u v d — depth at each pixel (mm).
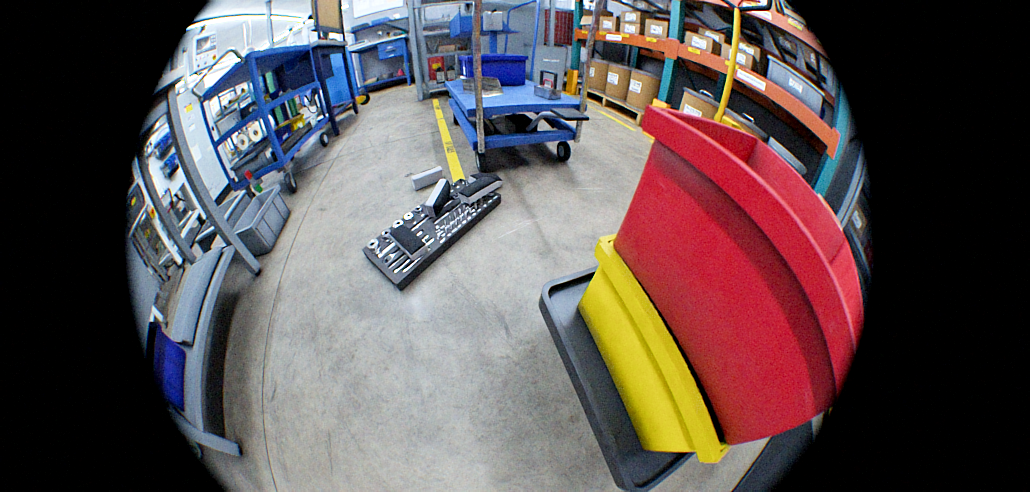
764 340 75
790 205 179
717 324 125
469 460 300
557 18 1883
